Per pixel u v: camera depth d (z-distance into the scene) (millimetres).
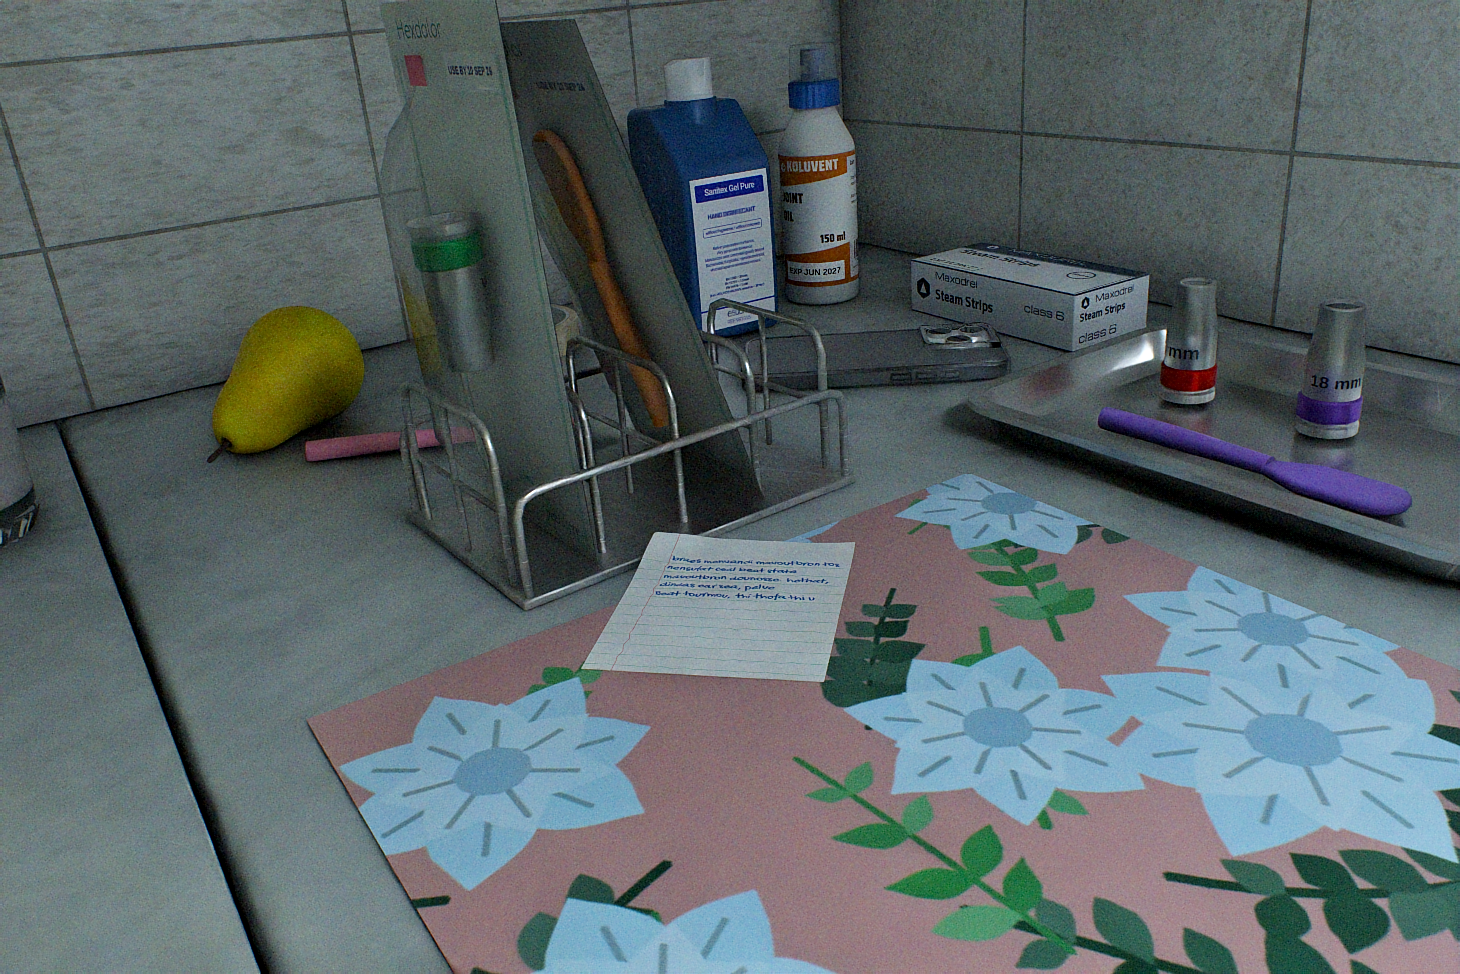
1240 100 657
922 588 425
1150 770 321
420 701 382
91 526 543
